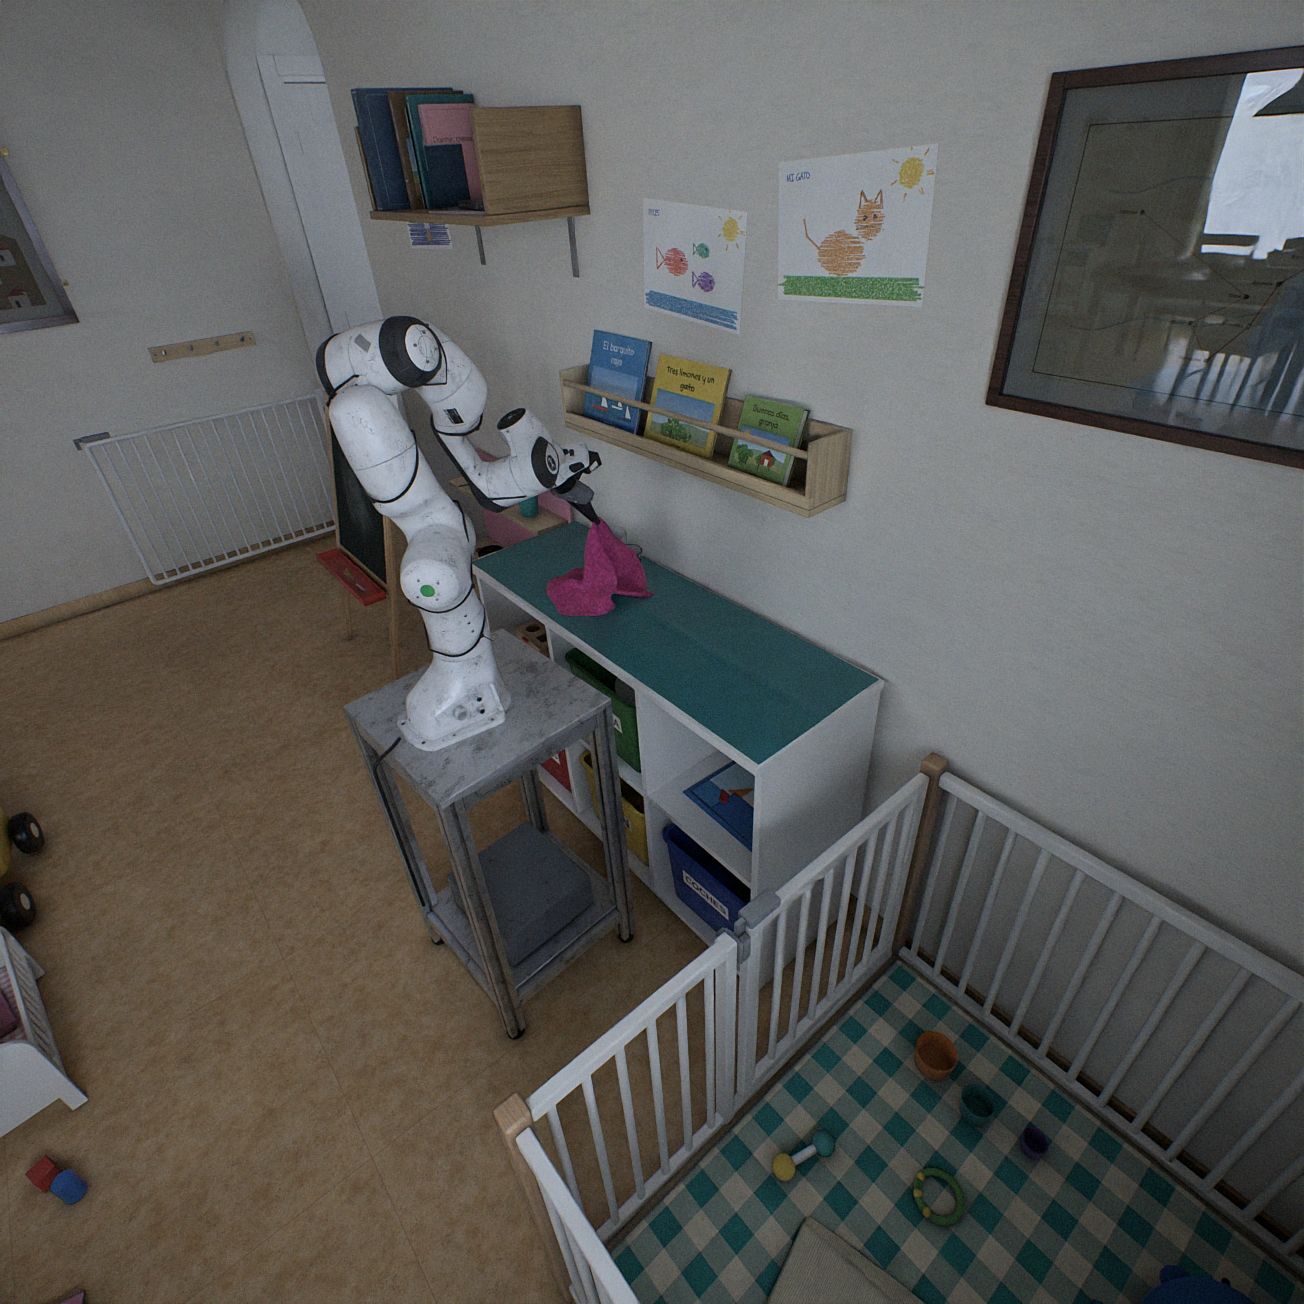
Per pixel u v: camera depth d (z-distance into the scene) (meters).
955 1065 1.521
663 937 1.897
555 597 1.788
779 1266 1.265
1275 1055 1.168
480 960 1.705
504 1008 1.611
